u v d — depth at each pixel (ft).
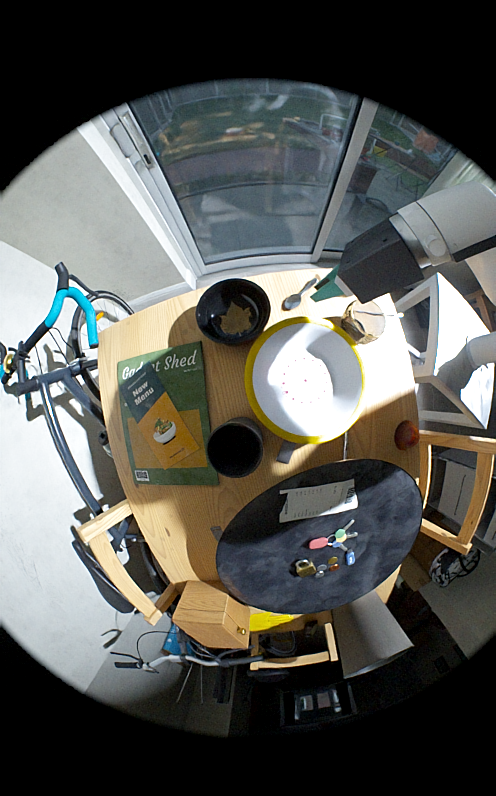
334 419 1.039
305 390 1.128
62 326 1.781
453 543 0.850
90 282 2.045
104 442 1.732
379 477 0.937
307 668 2.832
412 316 3.311
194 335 1.162
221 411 1.177
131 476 1.234
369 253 0.402
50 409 1.051
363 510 1.031
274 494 0.960
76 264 1.482
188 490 1.215
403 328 3.350
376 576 0.986
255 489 1.192
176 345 1.170
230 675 1.610
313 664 3.045
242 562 1.027
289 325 0.986
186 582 1.277
